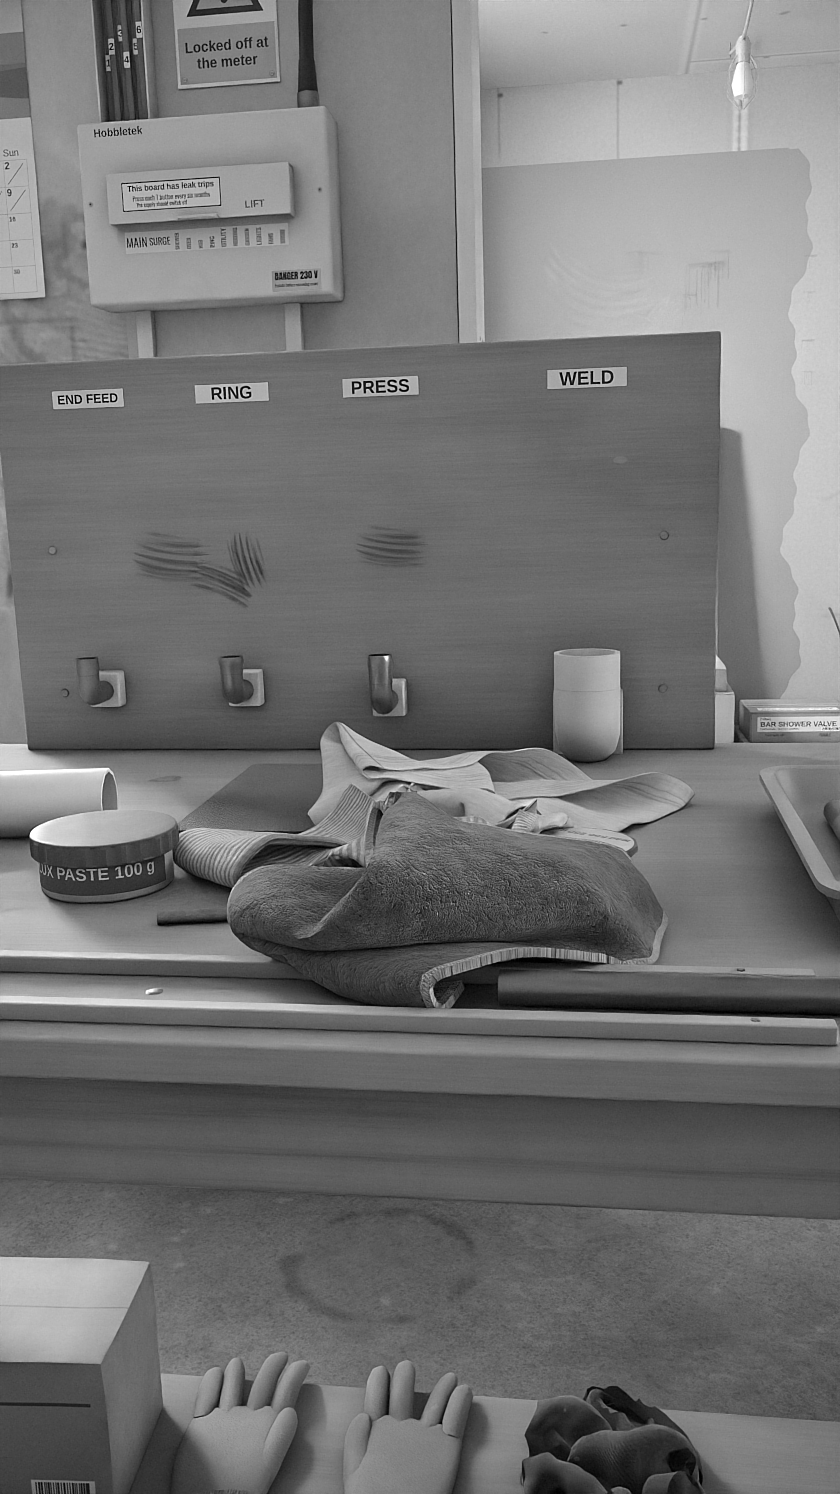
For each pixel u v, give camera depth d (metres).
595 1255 1.808
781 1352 1.596
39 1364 1.003
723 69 4.201
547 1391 1.539
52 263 2.030
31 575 1.068
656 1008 0.514
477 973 0.549
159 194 1.870
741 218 4.297
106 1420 1.009
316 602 1.038
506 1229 1.878
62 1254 1.849
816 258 4.291
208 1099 0.537
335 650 1.044
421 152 1.917
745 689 4.610
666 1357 1.593
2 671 2.178
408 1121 0.527
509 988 0.520
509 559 1.010
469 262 1.935
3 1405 1.012
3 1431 1.017
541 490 0.995
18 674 2.175
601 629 1.011
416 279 1.954
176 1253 1.843
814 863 0.607
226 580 1.045
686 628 1.001
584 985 0.516
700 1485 1.041
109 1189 2.020
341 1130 0.532
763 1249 1.810
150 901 0.677
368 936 0.532
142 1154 0.547
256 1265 1.809
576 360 0.972
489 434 0.992
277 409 1.011
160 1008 0.515
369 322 1.977
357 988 0.526
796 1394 1.521
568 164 4.339
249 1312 1.705
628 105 4.277
